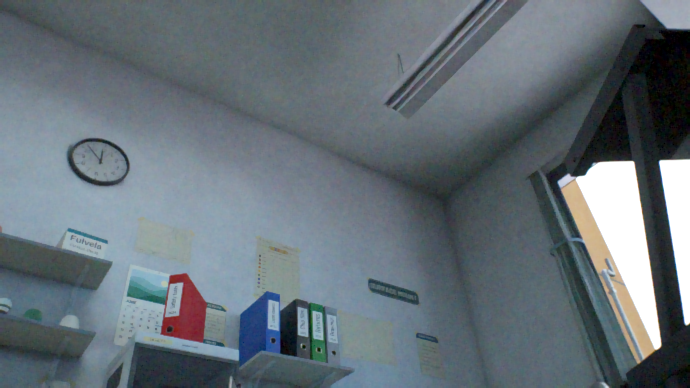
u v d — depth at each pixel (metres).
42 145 2.592
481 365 3.666
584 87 3.741
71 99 2.863
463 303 3.961
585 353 3.078
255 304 2.608
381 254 3.712
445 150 4.156
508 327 3.614
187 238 2.802
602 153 0.927
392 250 3.814
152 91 3.278
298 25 3.177
